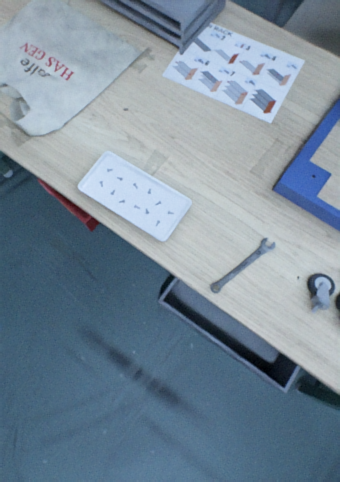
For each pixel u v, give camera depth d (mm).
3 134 823
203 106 844
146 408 1353
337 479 1285
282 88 858
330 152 805
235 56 887
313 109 840
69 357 1409
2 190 1629
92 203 770
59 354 1413
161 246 740
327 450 1312
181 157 803
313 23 1616
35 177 1649
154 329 1440
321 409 1352
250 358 1400
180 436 1325
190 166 796
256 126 827
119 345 1422
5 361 1406
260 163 798
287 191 745
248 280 718
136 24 920
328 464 1299
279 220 757
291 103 845
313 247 738
